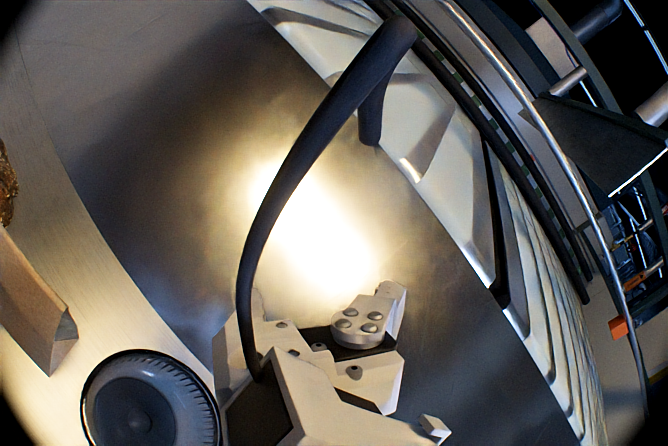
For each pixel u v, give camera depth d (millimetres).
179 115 334
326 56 442
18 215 207
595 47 4177
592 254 1943
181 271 299
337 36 567
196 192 323
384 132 436
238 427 74
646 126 388
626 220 9410
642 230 1881
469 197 575
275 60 400
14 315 128
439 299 405
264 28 407
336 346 120
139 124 313
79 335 209
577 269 1706
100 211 277
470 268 438
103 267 260
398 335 370
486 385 403
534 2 1023
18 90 243
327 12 655
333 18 655
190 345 283
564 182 2324
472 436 374
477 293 432
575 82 1086
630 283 1666
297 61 413
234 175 344
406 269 396
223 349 108
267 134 370
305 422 60
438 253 421
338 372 105
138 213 294
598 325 1426
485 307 433
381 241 392
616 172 414
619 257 10030
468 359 401
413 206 423
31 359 162
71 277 229
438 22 2256
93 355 210
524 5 6405
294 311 332
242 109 366
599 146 526
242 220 336
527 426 419
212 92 356
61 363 183
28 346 147
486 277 451
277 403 69
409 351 370
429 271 409
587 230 2263
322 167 386
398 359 112
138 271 281
